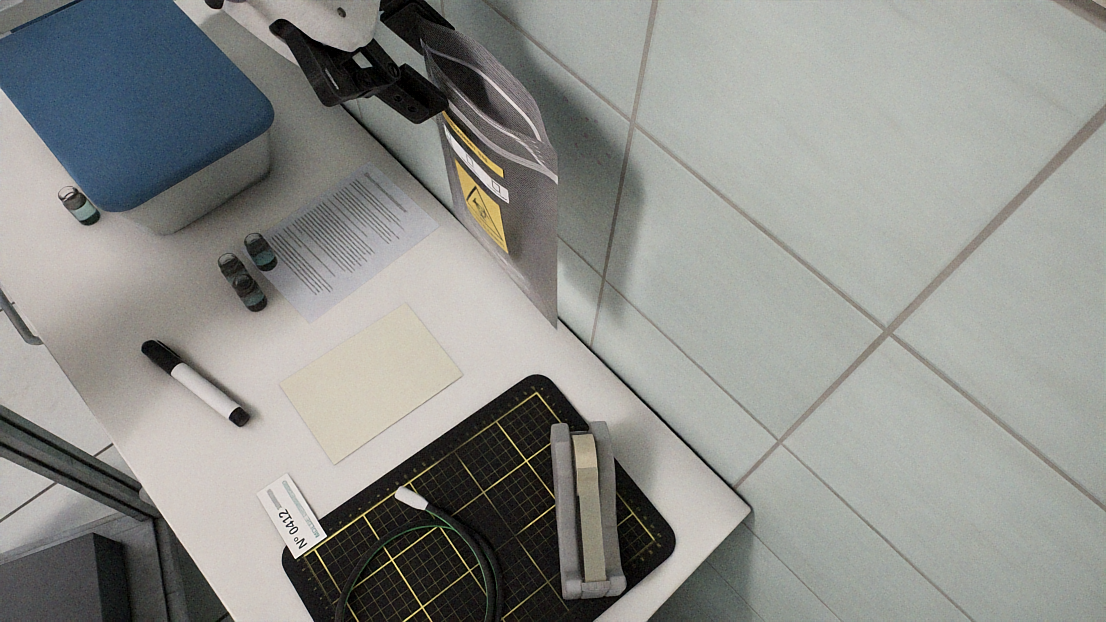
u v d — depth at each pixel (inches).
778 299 18.85
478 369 30.18
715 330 22.24
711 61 15.52
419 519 27.26
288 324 30.79
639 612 26.19
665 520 27.57
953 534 19.35
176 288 31.36
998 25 10.75
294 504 27.38
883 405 18.24
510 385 29.91
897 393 17.55
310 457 28.28
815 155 14.92
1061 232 11.96
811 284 17.49
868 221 14.92
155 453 28.15
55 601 47.76
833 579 26.75
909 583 22.70
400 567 26.48
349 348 30.34
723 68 15.38
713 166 17.58
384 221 33.26
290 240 32.63
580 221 24.64
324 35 15.98
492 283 32.03
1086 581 16.60
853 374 18.39
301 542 26.71
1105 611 16.74
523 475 28.14
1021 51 10.73
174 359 29.21
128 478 50.44
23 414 63.38
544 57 20.26
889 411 18.21
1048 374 13.88
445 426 29.03
